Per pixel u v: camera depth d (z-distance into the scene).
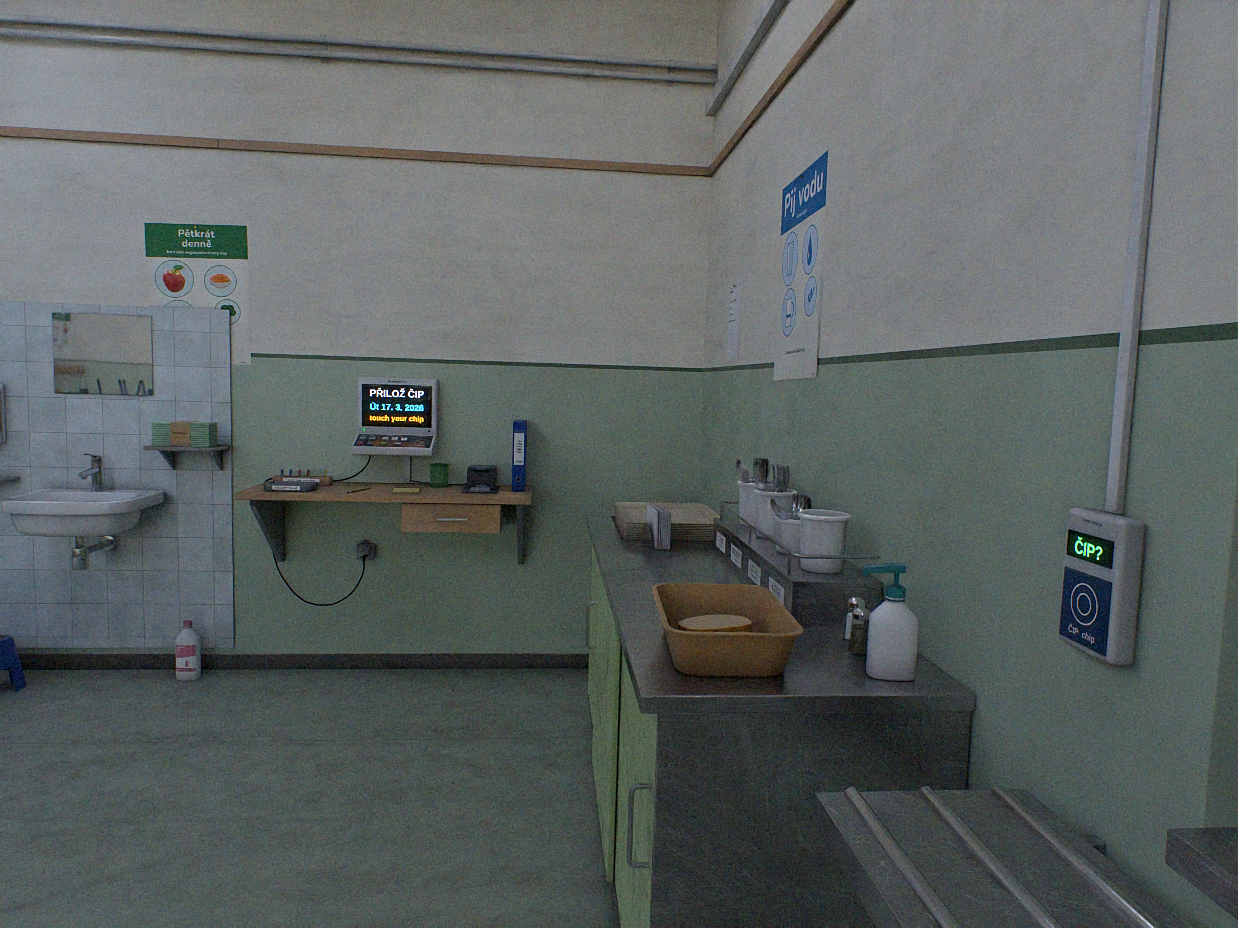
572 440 3.806
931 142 1.592
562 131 3.670
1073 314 1.151
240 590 3.727
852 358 1.977
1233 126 0.888
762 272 2.824
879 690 1.383
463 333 3.713
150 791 2.642
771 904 1.385
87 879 2.178
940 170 1.553
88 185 3.506
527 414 3.775
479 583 3.828
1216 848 0.869
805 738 1.363
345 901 2.120
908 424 1.665
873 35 1.892
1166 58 0.987
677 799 1.351
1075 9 1.162
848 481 1.986
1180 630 0.946
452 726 3.209
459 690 3.582
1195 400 0.932
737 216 3.217
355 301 3.655
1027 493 1.251
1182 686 0.942
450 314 3.700
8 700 3.324
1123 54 1.062
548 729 3.209
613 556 2.390
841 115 2.089
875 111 1.870
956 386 1.474
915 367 1.639
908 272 1.681
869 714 1.369
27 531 3.262
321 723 3.199
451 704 3.425
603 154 3.697
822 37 2.236
